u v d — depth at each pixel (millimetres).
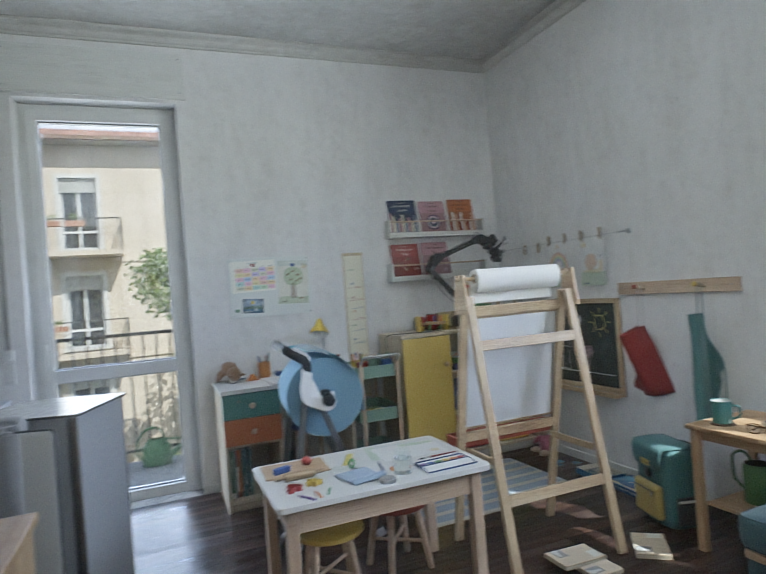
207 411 3702
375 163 4197
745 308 2678
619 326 3392
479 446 4017
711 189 2797
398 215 4215
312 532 2237
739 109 2638
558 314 2740
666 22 2967
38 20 3356
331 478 2196
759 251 2598
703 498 2442
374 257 4170
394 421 3989
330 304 4034
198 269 3709
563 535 2704
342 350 4056
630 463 3411
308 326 3970
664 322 3111
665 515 2701
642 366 3154
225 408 3281
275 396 3390
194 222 3709
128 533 2416
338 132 4097
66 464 2031
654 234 3132
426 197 4344
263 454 3795
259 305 3839
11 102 3377
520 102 4153
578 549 2486
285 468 2283
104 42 3544
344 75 4128
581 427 3790
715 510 2851
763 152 2549
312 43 3973
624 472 3390
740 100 2630
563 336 2622
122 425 2440
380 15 3650
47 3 3212
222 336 3752
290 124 3968
